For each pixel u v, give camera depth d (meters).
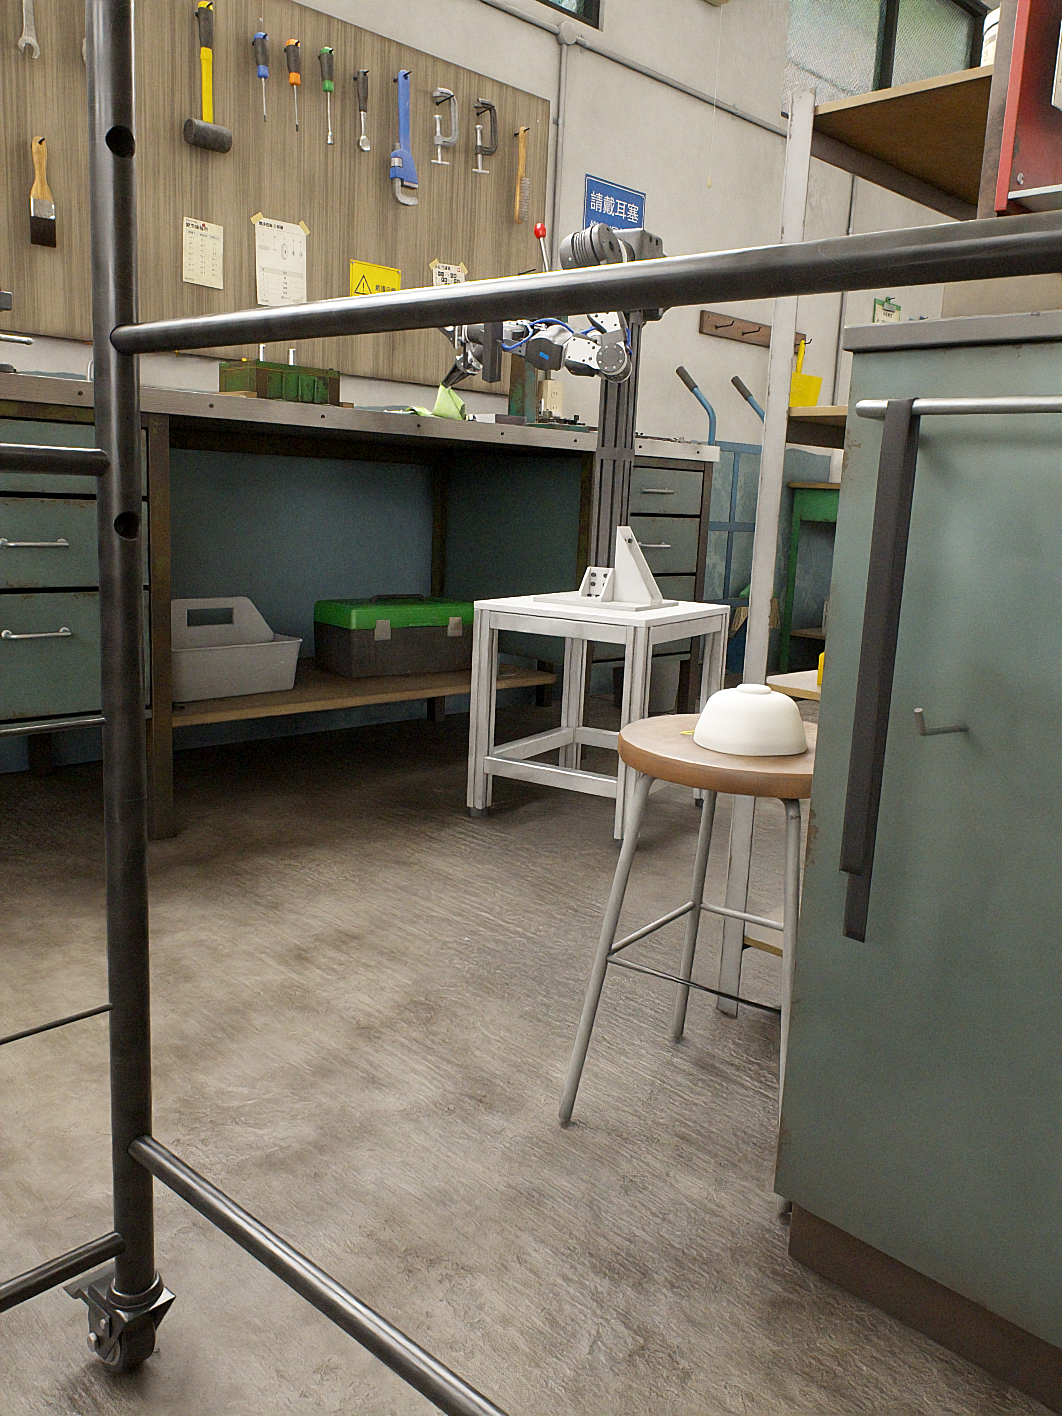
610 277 0.471
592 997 1.268
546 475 3.060
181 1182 0.804
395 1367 0.652
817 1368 0.944
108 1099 1.298
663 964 1.749
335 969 1.674
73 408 1.982
